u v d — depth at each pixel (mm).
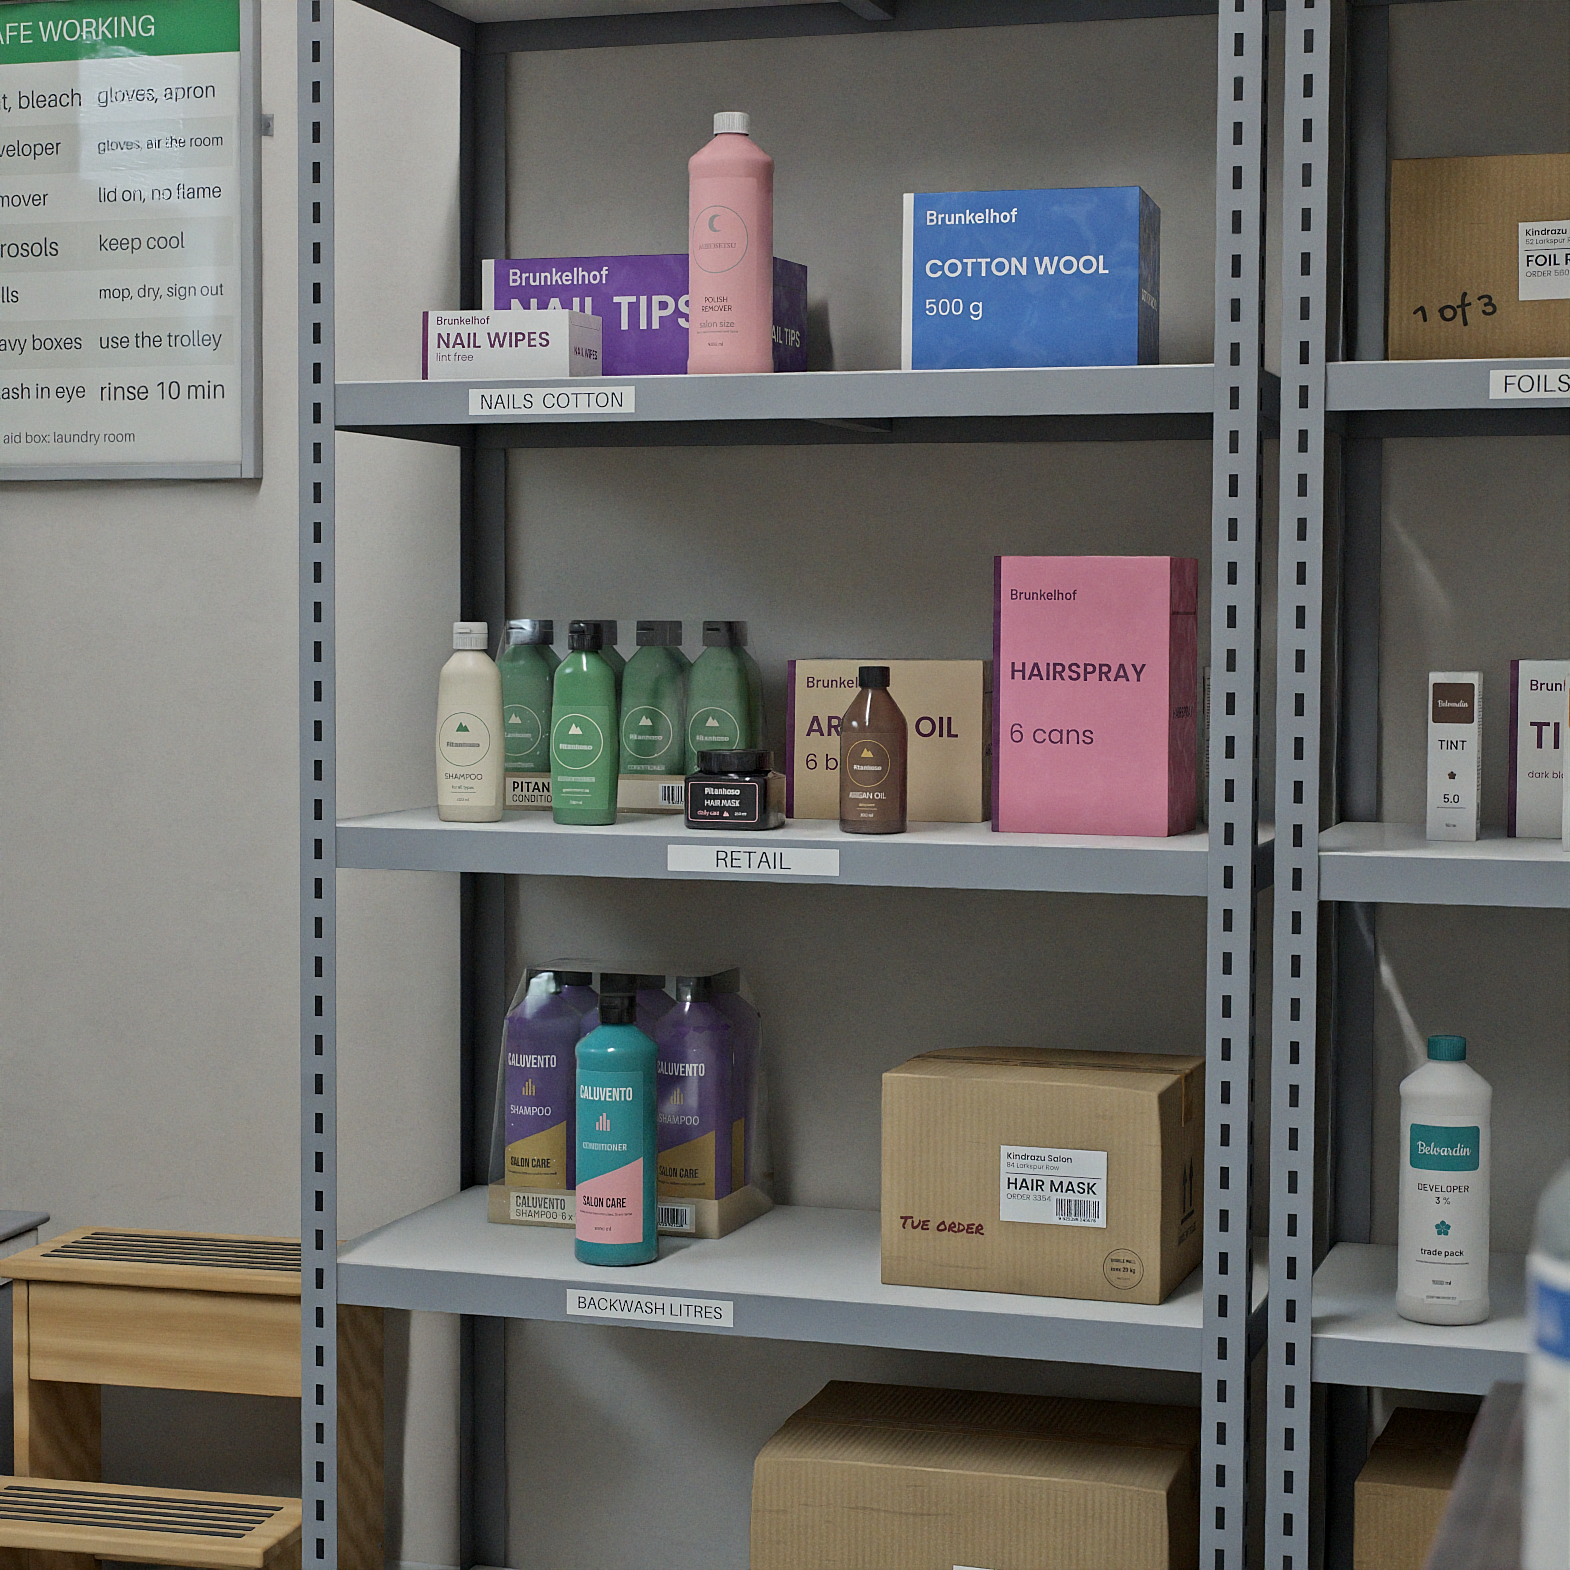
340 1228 3465
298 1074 3472
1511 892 2633
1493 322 2807
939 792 3042
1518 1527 857
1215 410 2688
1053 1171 2836
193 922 3503
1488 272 2806
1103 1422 3033
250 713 3468
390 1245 3063
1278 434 3085
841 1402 3104
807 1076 3288
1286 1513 2715
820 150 3235
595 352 3002
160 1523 3119
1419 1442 2888
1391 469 3071
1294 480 2670
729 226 2889
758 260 2901
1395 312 2831
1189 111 3115
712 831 2897
